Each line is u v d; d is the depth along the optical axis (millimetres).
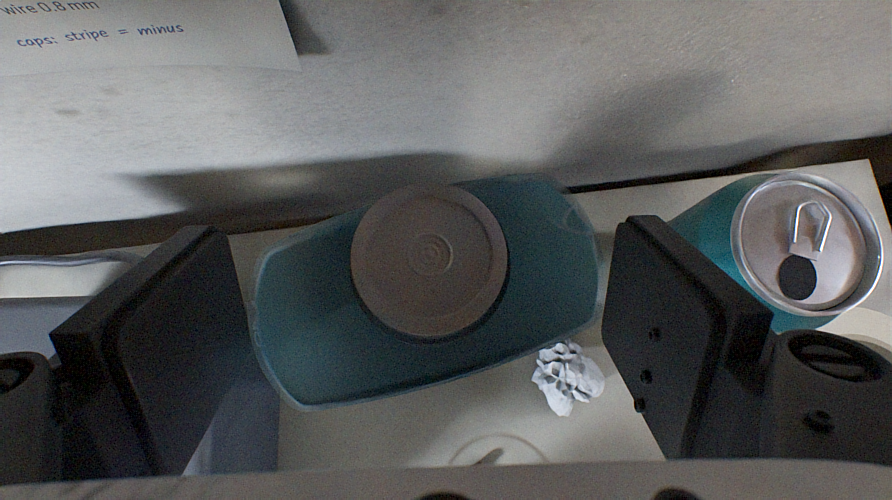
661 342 79
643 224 91
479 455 263
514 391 271
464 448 264
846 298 191
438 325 72
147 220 309
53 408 54
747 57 211
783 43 204
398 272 73
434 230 74
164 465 73
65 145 206
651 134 282
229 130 212
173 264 81
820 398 51
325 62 174
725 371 65
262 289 107
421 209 75
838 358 59
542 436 266
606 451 266
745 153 339
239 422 202
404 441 263
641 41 188
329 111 208
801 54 215
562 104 231
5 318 180
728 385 64
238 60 161
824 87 251
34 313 180
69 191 251
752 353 65
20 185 237
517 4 158
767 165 375
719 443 67
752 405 61
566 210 114
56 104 177
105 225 308
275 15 143
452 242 74
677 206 296
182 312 79
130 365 65
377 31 162
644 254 85
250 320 217
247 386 211
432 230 74
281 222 350
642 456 266
